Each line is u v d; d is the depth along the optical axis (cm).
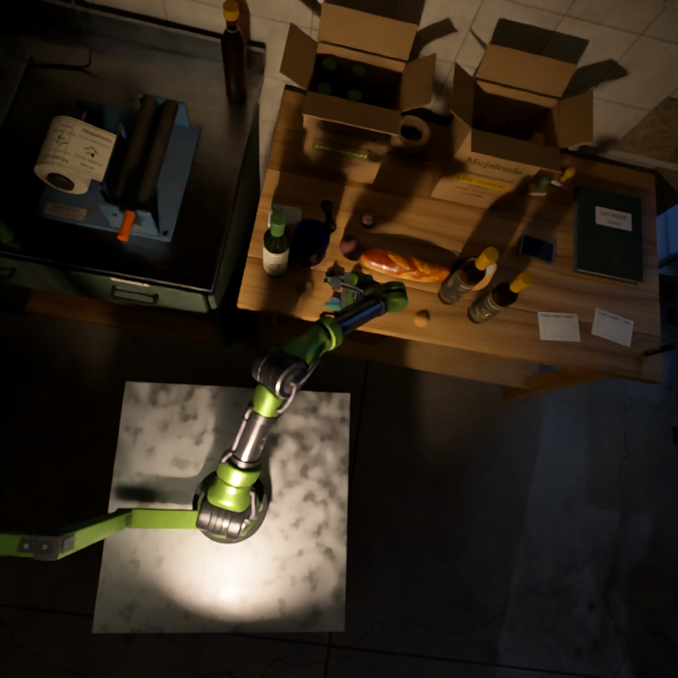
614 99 135.5
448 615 190.4
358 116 109.8
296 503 114.4
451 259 139.4
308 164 137.2
